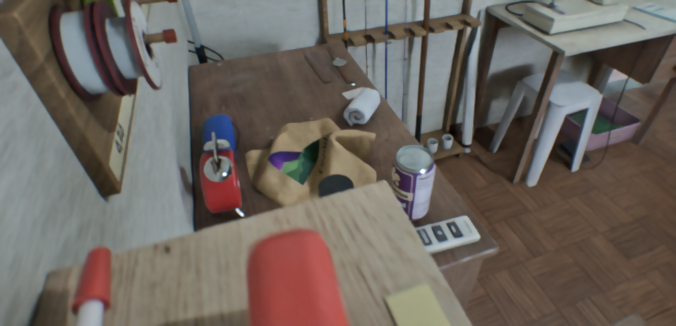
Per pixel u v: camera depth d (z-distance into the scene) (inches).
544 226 67.06
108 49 10.29
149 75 10.92
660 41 65.63
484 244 23.53
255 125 33.15
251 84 38.50
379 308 7.58
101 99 12.32
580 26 60.16
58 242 8.99
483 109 86.20
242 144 31.15
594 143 81.20
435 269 8.25
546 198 72.13
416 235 8.94
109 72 10.65
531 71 84.25
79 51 10.07
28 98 9.16
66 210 9.68
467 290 26.81
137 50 10.31
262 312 4.97
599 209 69.98
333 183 17.91
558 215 68.95
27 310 7.39
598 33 59.77
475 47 71.15
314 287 5.19
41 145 9.24
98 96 11.56
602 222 67.67
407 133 32.16
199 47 47.91
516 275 59.74
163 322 7.39
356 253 8.57
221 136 29.43
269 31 58.27
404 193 23.05
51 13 9.98
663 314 54.83
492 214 69.21
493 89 83.42
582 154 75.49
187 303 7.69
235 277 8.13
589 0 63.20
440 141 81.76
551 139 68.65
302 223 9.23
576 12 59.12
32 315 7.50
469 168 78.61
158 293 7.85
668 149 82.92
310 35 61.00
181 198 23.26
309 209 9.57
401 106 76.94
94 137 11.06
